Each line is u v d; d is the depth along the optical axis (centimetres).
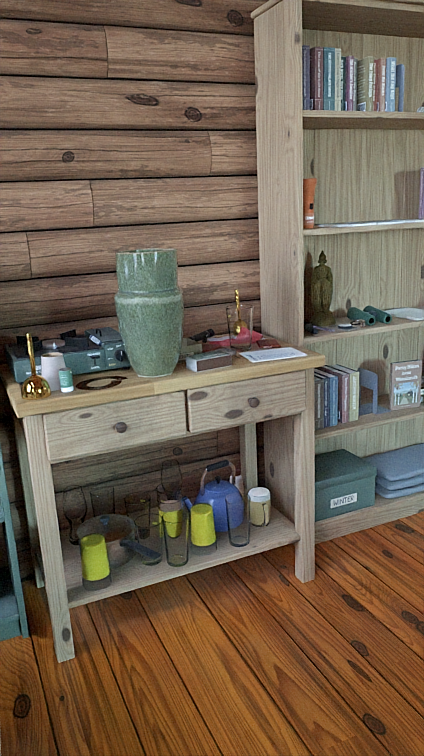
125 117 193.3
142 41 189.9
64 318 200.7
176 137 202.0
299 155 186.9
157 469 228.1
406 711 151.2
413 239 244.2
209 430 176.4
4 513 173.1
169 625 187.2
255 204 217.7
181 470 231.5
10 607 185.4
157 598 200.7
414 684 159.5
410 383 235.3
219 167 210.4
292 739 144.9
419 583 201.5
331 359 241.1
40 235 192.0
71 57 182.7
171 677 166.2
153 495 227.1
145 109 194.5
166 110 197.3
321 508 226.1
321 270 219.5
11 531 175.1
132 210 200.7
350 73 194.8
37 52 178.4
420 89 229.6
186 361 176.0
